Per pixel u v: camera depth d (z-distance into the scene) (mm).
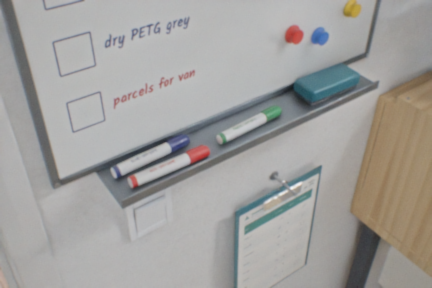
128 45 595
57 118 589
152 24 600
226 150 691
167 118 697
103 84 603
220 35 675
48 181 642
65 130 605
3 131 551
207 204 881
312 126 952
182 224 867
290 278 1269
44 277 711
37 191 640
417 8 955
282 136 909
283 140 918
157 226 812
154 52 623
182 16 620
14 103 556
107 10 554
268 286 1133
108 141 655
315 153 1013
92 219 727
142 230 797
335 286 1502
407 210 1094
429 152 986
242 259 1001
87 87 591
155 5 588
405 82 1084
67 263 745
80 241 737
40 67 542
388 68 1009
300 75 829
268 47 745
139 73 627
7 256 668
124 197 618
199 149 680
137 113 659
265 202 931
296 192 918
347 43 861
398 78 1056
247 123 729
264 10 700
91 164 658
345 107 988
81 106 601
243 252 990
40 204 655
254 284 1087
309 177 997
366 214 1216
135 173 665
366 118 1064
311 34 790
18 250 658
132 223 770
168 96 677
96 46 570
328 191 1139
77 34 548
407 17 951
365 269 1362
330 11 788
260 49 737
